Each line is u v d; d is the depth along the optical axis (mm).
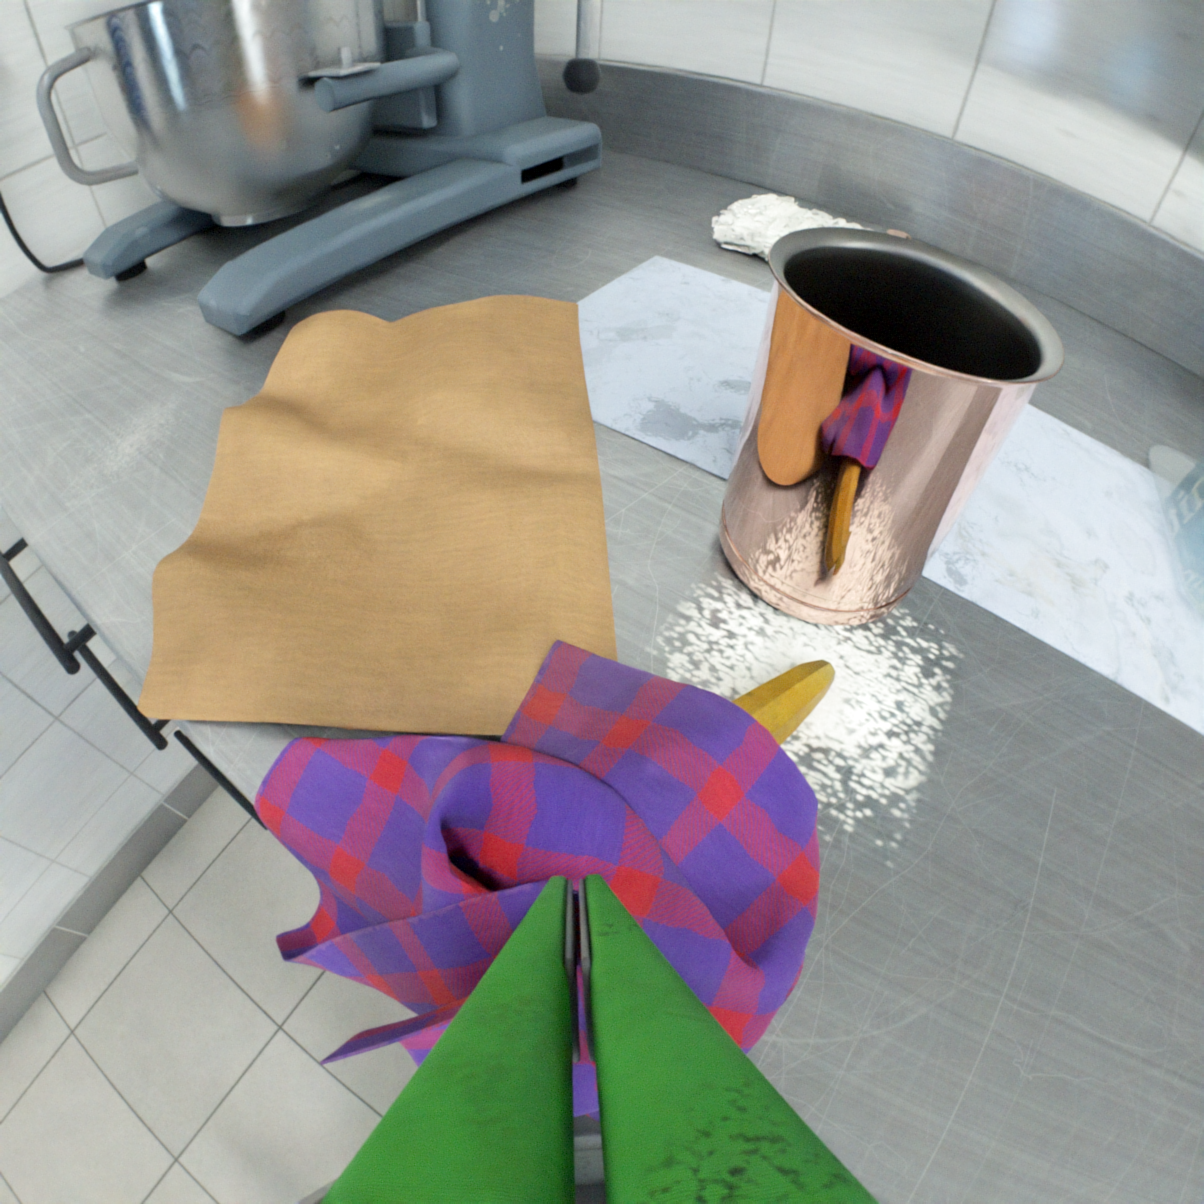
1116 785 202
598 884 113
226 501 249
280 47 261
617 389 319
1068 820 193
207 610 202
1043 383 379
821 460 177
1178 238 397
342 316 334
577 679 198
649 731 171
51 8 307
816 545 201
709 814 165
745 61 499
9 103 329
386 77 304
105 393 308
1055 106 386
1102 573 268
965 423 152
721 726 176
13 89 324
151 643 211
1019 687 227
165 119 264
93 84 246
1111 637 244
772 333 174
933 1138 133
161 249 409
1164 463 341
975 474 173
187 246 444
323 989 857
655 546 256
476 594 227
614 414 305
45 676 641
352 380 312
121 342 344
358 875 168
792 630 236
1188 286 402
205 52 241
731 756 171
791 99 489
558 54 578
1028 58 371
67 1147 615
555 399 301
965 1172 127
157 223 393
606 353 340
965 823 192
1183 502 315
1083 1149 127
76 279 417
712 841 165
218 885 931
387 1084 782
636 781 162
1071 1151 127
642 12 503
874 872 182
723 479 284
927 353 213
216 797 1025
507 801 144
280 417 267
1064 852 186
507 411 288
